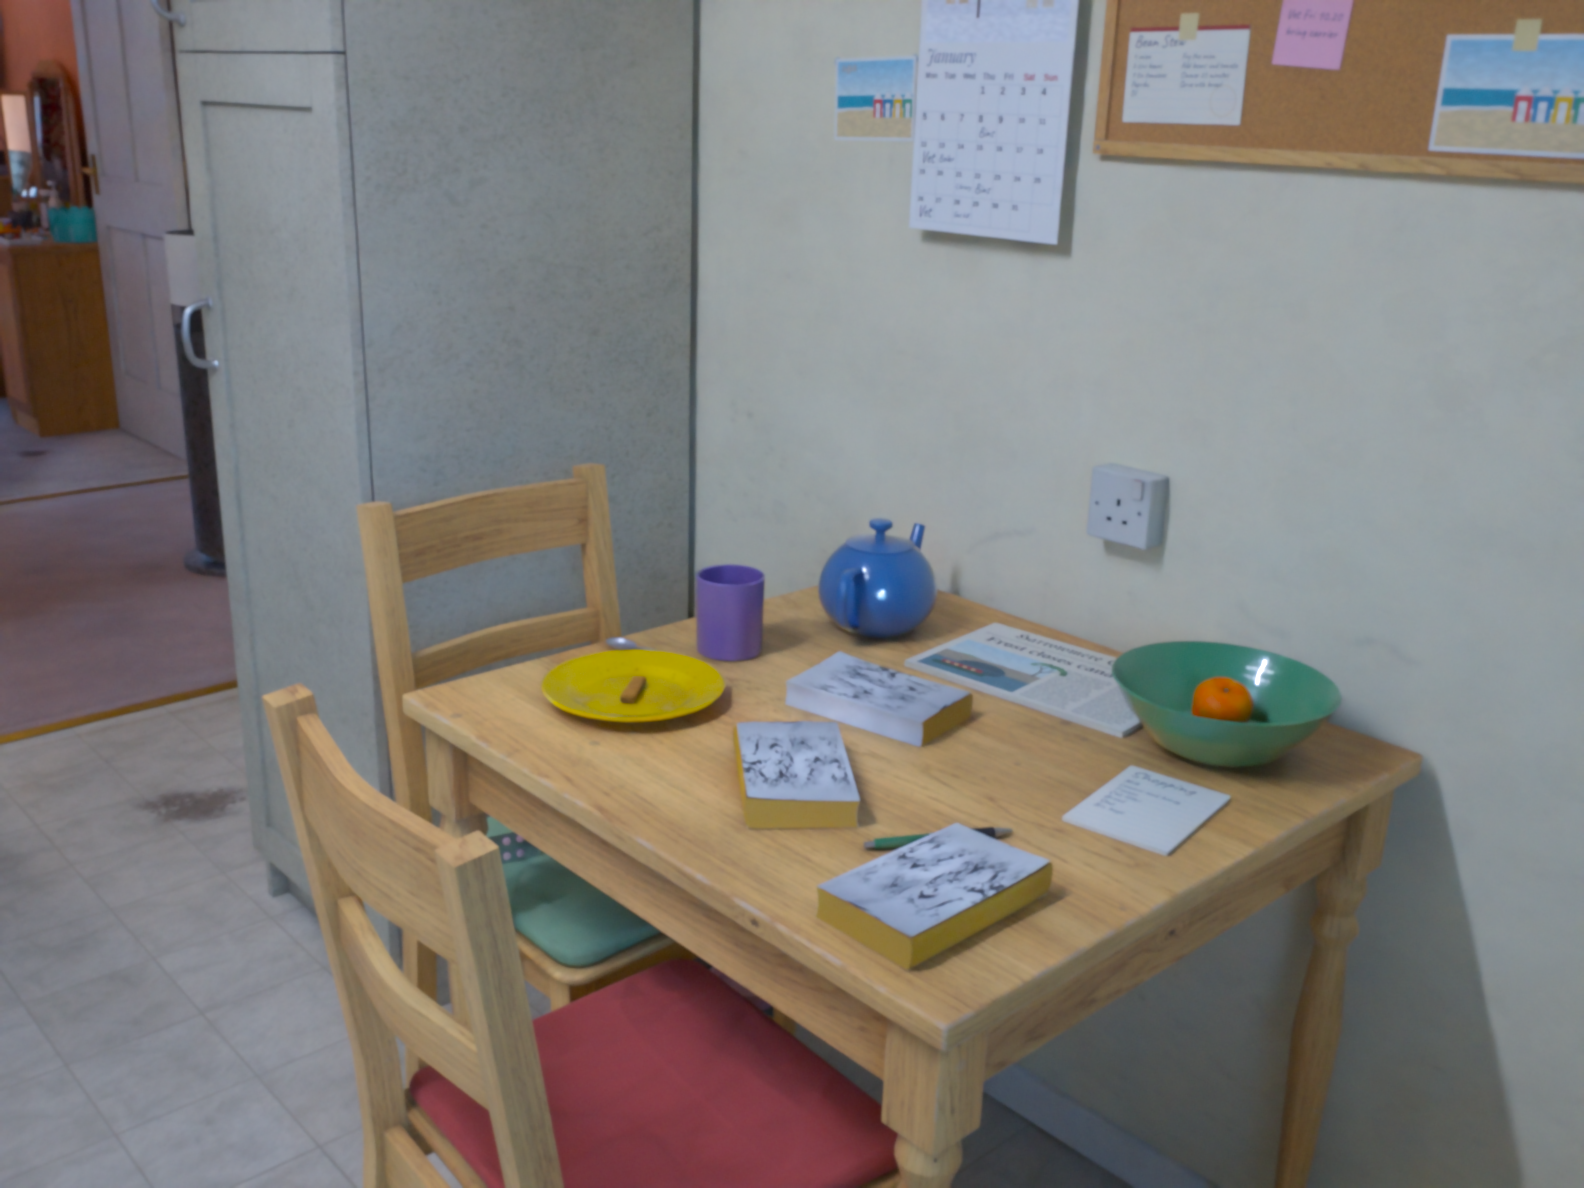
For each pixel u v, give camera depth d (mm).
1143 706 1482
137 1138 2022
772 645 1803
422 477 2066
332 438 2059
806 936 1183
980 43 1792
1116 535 1775
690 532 2455
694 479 2419
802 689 1612
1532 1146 1572
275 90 1964
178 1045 2219
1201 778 1482
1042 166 1760
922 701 1575
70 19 5969
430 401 2044
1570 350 1391
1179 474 1734
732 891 1246
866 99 1979
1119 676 1563
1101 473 1773
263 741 2477
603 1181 1319
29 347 5746
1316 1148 1775
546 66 2033
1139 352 1742
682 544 2423
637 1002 1578
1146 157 1685
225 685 3521
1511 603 1477
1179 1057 1904
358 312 1942
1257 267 1610
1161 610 1790
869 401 2088
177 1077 2148
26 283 5681
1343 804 1446
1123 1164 1992
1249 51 1559
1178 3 1608
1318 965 1627
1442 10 1408
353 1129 2053
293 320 2077
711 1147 1365
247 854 2769
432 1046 1167
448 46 1930
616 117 2130
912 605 1800
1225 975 1825
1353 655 1615
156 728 3290
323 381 2045
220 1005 2317
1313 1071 1657
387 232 1939
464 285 2034
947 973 1138
